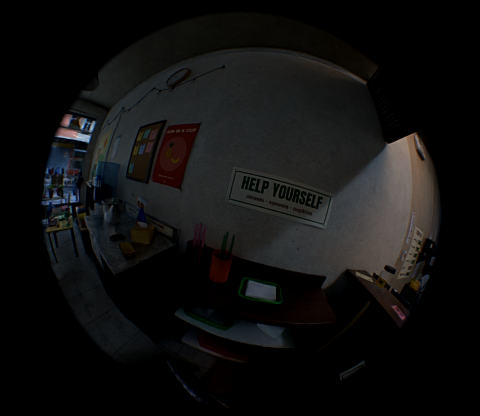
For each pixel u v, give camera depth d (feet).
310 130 1.591
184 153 2.049
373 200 1.416
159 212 2.302
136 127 2.401
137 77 1.918
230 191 1.909
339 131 1.457
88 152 3.409
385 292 0.637
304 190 1.686
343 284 1.644
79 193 3.238
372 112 1.077
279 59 1.397
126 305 1.432
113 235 1.431
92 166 3.808
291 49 1.171
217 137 1.917
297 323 0.927
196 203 2.089
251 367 1.337
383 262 1.354
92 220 1.345
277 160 1.765
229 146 1.891
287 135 1.687
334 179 1.595
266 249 1.914
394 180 1.177
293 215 1.751
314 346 1.248
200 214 2.091
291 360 1.412
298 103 1.557
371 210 1.443
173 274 1.388
